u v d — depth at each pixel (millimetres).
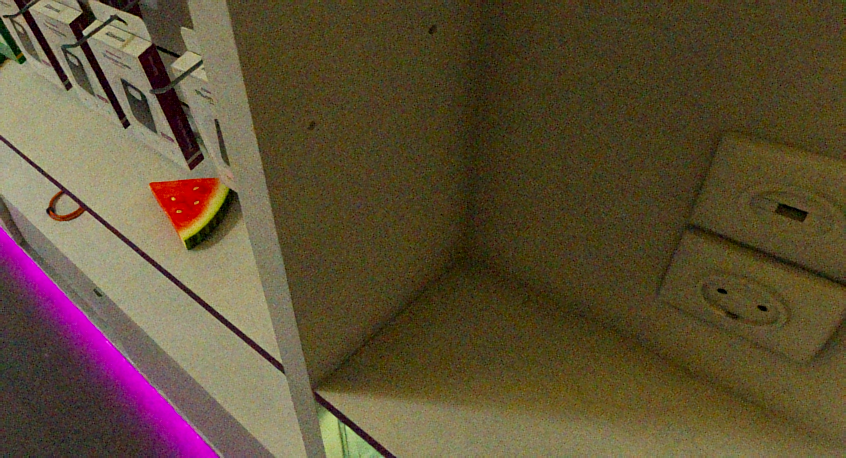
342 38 425
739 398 515
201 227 819
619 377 556
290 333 598
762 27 359
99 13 719
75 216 1491
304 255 525
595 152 487
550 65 473
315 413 684
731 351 497
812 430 484
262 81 406
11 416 1808
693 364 533
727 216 428
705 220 441
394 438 591
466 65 514
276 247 507
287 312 573
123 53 681
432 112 521
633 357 562
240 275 773
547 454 539
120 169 982
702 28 382
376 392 624
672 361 548
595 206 516
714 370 520
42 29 854
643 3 399
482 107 545
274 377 1060
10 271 2193
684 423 518
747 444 495
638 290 532
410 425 593
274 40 394
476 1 480
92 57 798
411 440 585
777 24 352
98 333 1883
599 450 528
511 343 607
